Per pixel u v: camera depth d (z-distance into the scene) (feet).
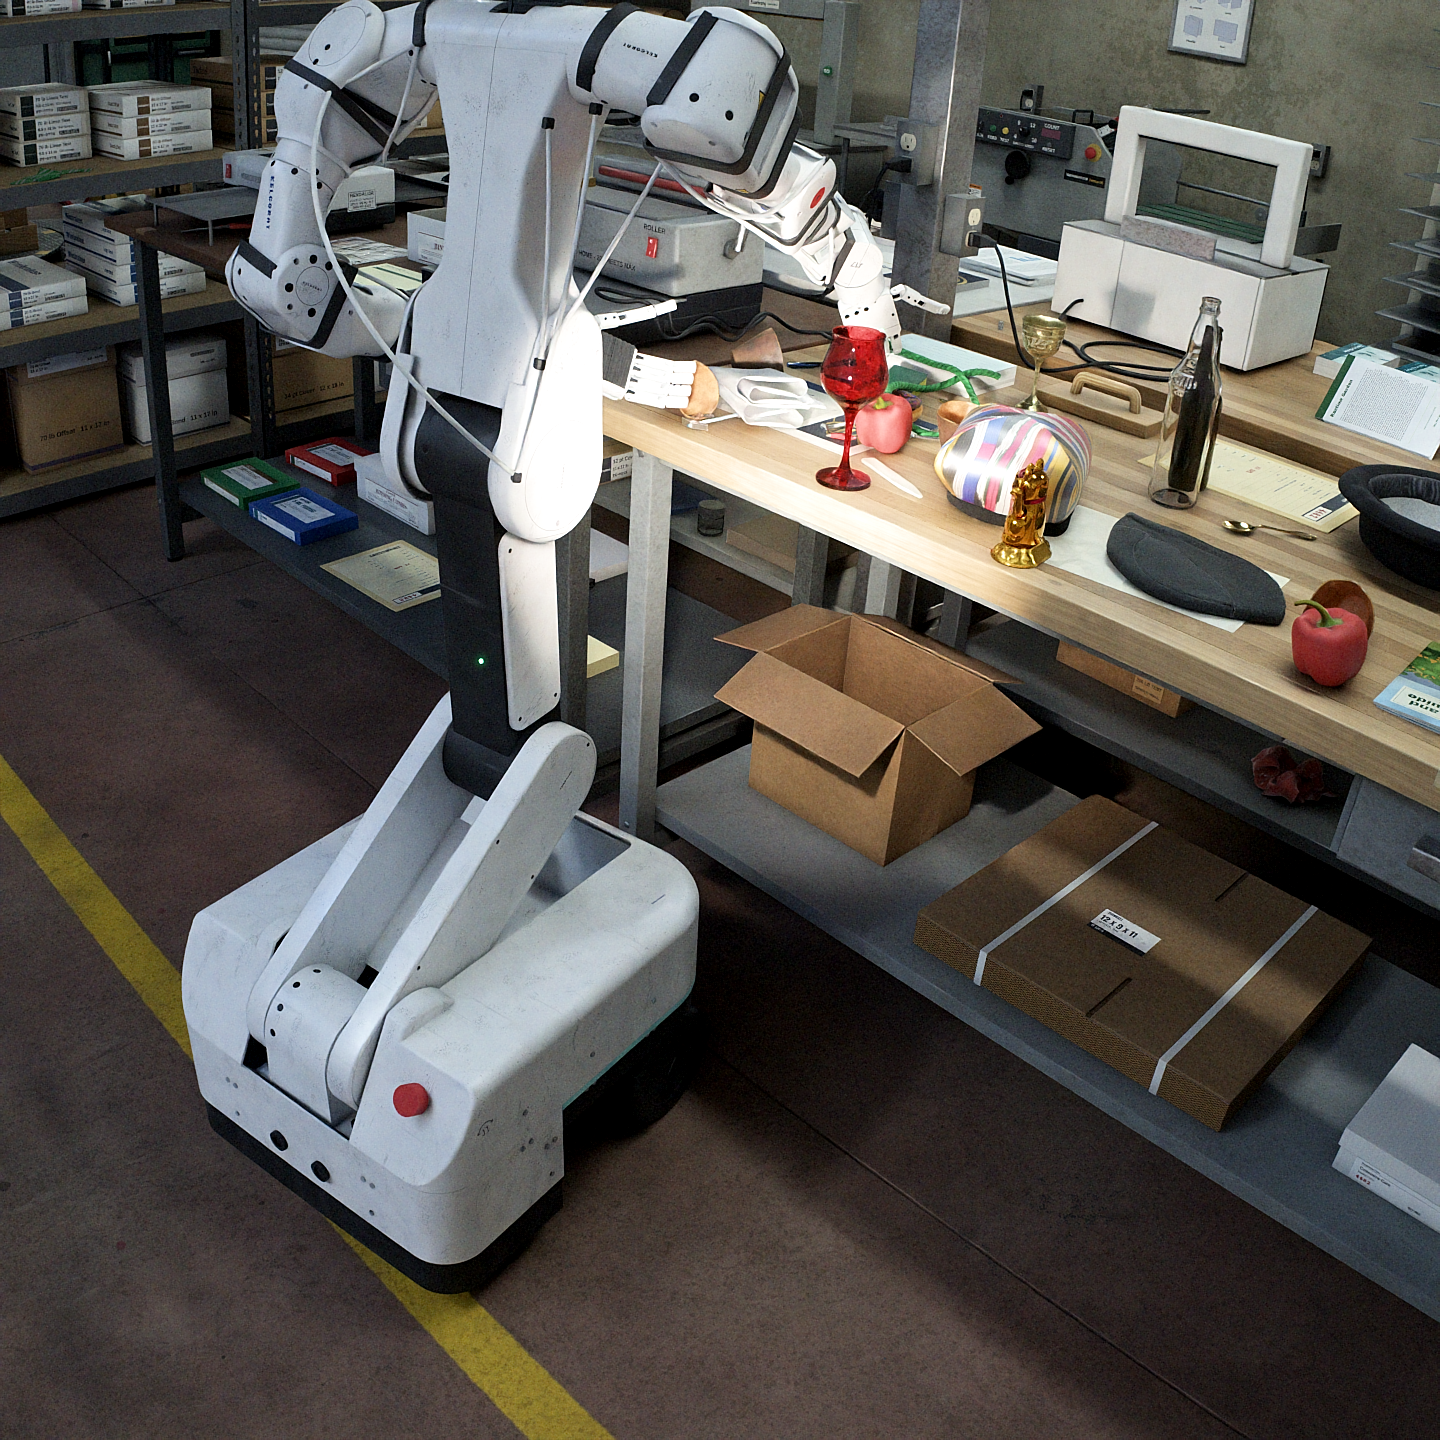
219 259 8.929
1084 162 14.267
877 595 8.654
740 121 4.301
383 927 5.955
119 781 8.746
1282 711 4.532
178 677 9.945
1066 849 7.361
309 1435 5.015
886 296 6.515
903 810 7.356
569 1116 5.752
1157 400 7.590
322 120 4.790
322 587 9.926
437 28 4.591
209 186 13.532
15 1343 5.171
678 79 4.245
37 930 7.420
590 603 9.928
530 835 5.760
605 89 4.330
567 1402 5.273
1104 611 4.966
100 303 12.575
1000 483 5.454
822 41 17.274
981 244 7.805
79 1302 5.397
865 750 6.975
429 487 5.215
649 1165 6.407
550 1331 5.563
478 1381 5.319
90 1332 5.278
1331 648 4.466
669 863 6.375
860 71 18.459
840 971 7.710
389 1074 5.266
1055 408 7.059
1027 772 8.385
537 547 5.365
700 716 8.787
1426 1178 5.358
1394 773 4.294
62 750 9.001
